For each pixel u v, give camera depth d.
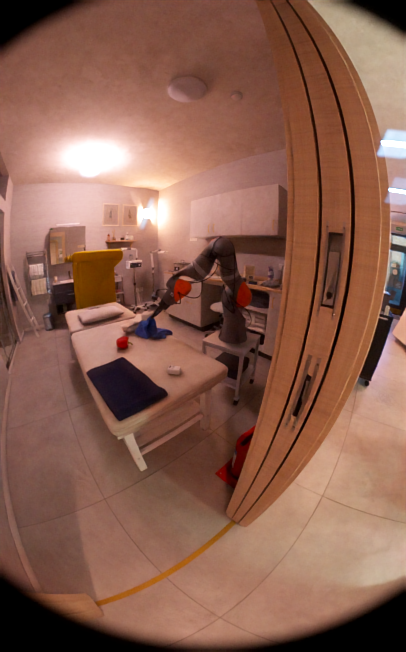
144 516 0.565
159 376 0.898
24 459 0.605
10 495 0.301
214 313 3.070
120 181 2.888
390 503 0.377
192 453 1.032
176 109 1.115
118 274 3.456
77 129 1.054
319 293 0.227
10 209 1.663
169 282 1.220
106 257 2.149
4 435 0.655
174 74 0.641
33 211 2.044
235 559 0.354
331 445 0.989
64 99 0.556
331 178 0.173
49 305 2.727
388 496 0.431
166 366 0.988
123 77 0.566
